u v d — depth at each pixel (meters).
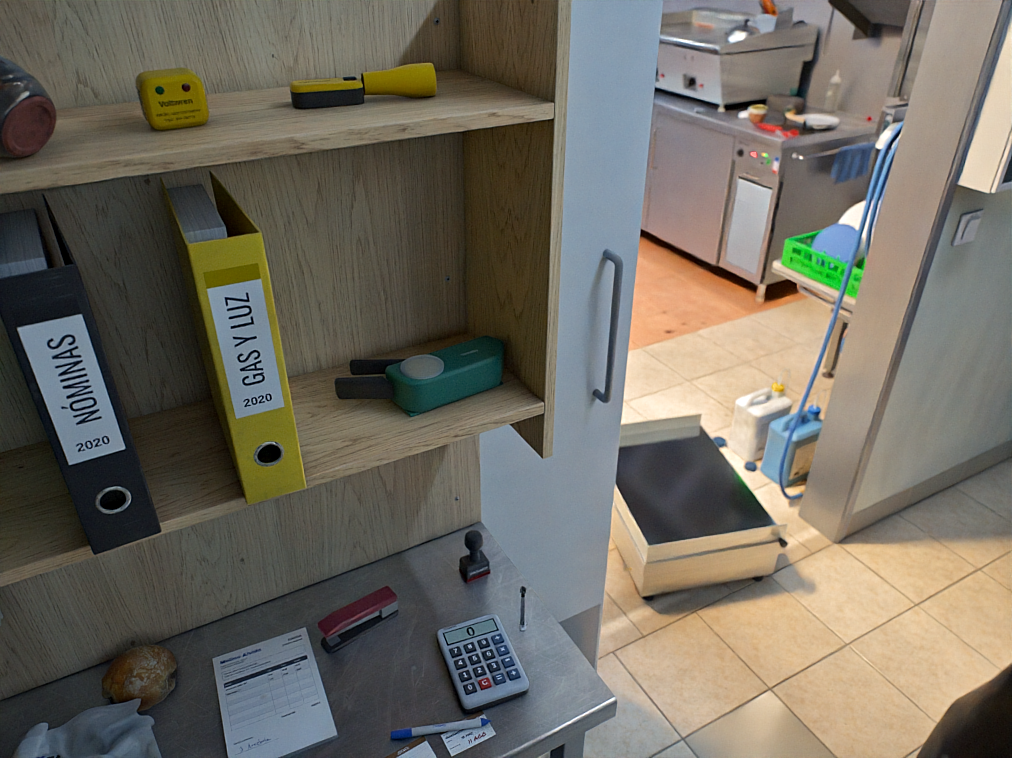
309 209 1.010
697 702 2.002
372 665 1.184
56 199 0.863
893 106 2.770
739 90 3.934
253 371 0.798
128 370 0.994
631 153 1.300
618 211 1.346
